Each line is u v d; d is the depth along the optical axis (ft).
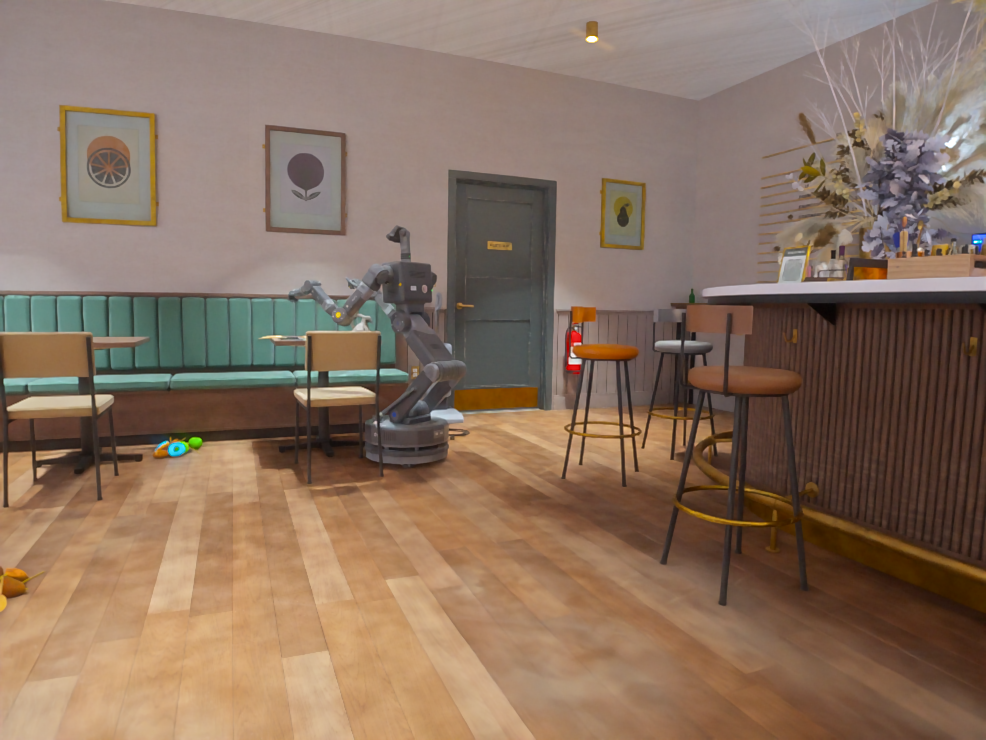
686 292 21.003
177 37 14.486
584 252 19.332
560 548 8.084
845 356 7.744
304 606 6.371
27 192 13.627
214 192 15.160
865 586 6.934
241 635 5.751
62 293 13.684
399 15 14.803
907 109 11.876
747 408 7.455
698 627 6.044
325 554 7.751
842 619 6.171
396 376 15.378
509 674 5.225
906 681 5.066
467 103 17.428
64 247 14.026
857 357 7.578
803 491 8.150
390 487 10.748
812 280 9.830
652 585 6.997
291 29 15.457
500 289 18.633
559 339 19.286
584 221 19.229
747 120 18.520
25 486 10.230
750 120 18.410
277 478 11.169
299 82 15.664
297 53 15.572
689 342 13.151
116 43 14.005
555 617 6.235
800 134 16.758
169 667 5.175
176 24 14.447
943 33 13.051
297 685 4.996
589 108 18.927
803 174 14.110
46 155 13.699
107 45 13.938
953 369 6.501
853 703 4.788
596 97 18.984
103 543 7.874
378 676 5.158
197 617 6.057
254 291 15.749
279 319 15.422
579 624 6.096
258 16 14.814
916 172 10.924
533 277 19.014
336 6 14.340
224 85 14.998
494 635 5.868
